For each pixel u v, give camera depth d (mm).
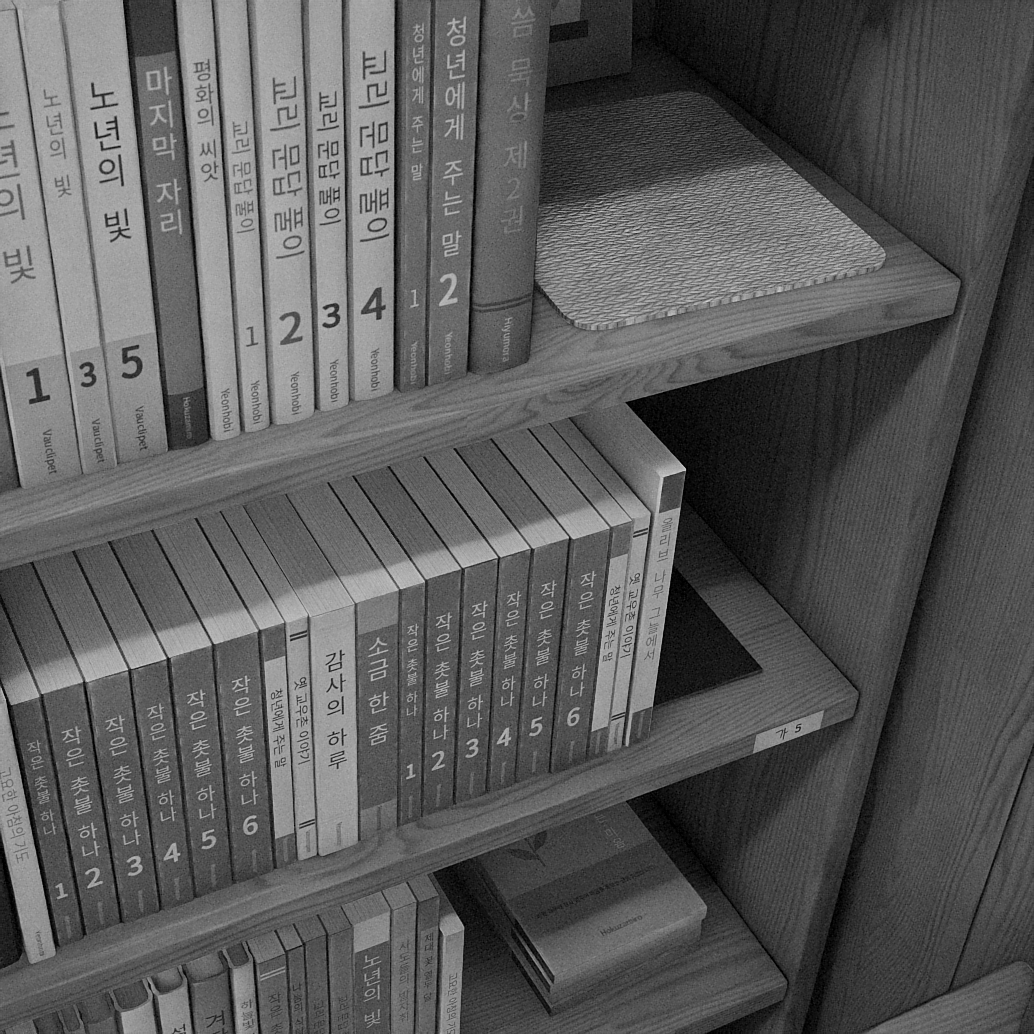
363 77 683
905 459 976
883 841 1180
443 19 683
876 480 1007
